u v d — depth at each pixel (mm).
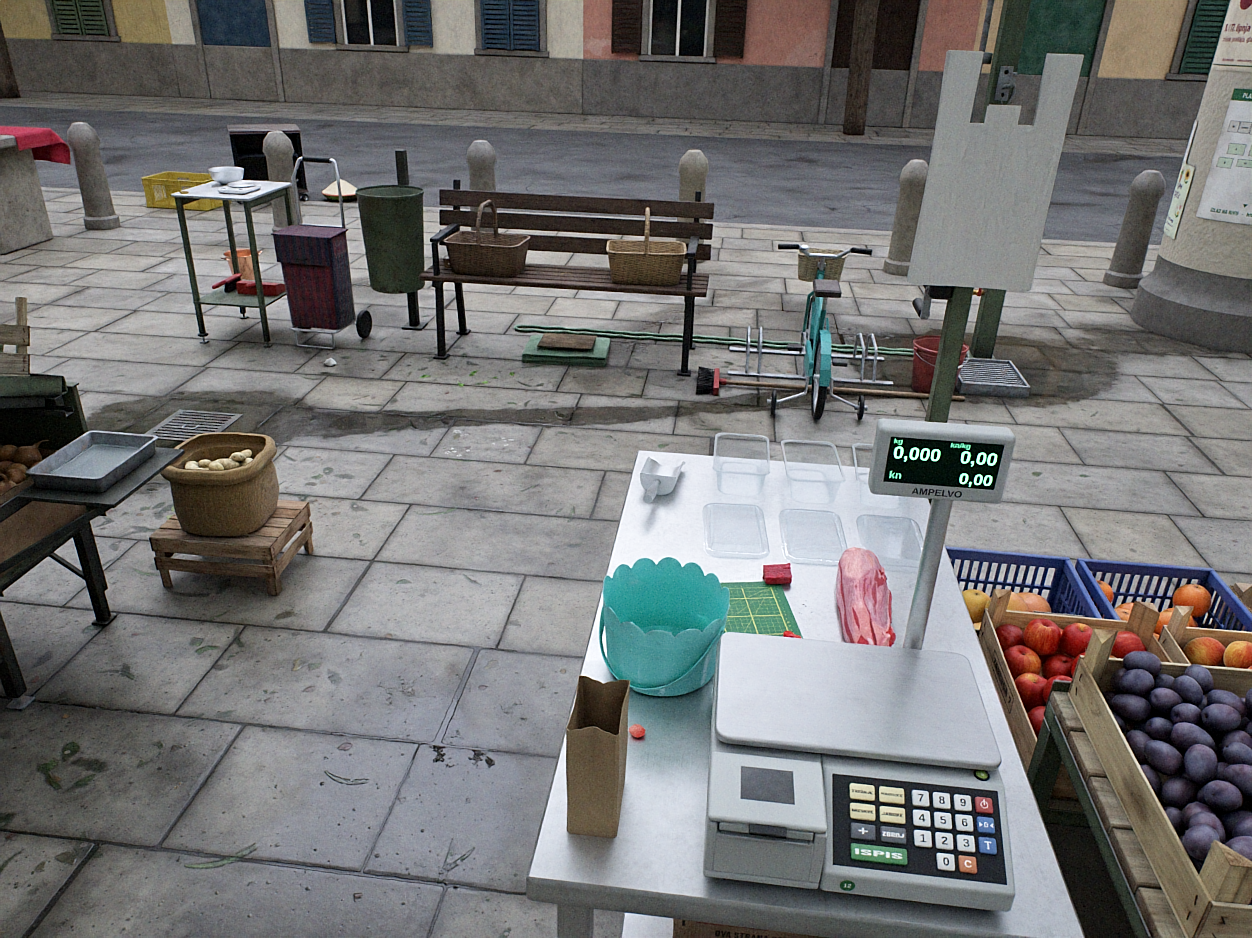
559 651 2752
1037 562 2123
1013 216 1791
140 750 2347
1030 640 1636
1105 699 1250
